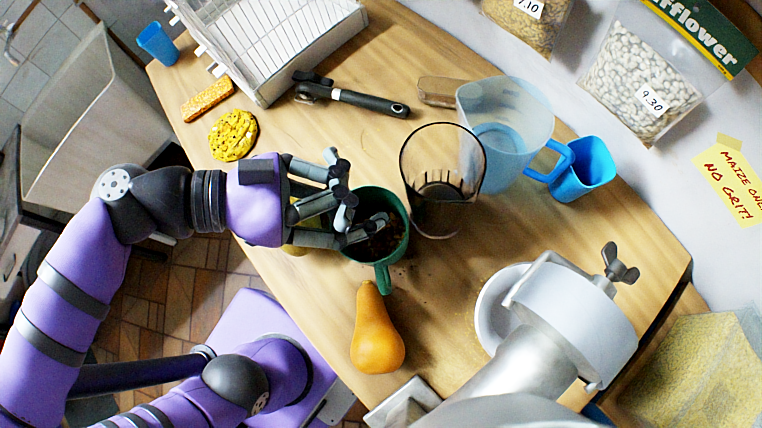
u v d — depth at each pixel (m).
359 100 0.497
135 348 1.305
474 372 0.393
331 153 0.331
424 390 0.383
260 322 0.654
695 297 0.416
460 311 0.420
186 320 1.330
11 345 0.127
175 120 0.572
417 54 0.549
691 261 0.415
